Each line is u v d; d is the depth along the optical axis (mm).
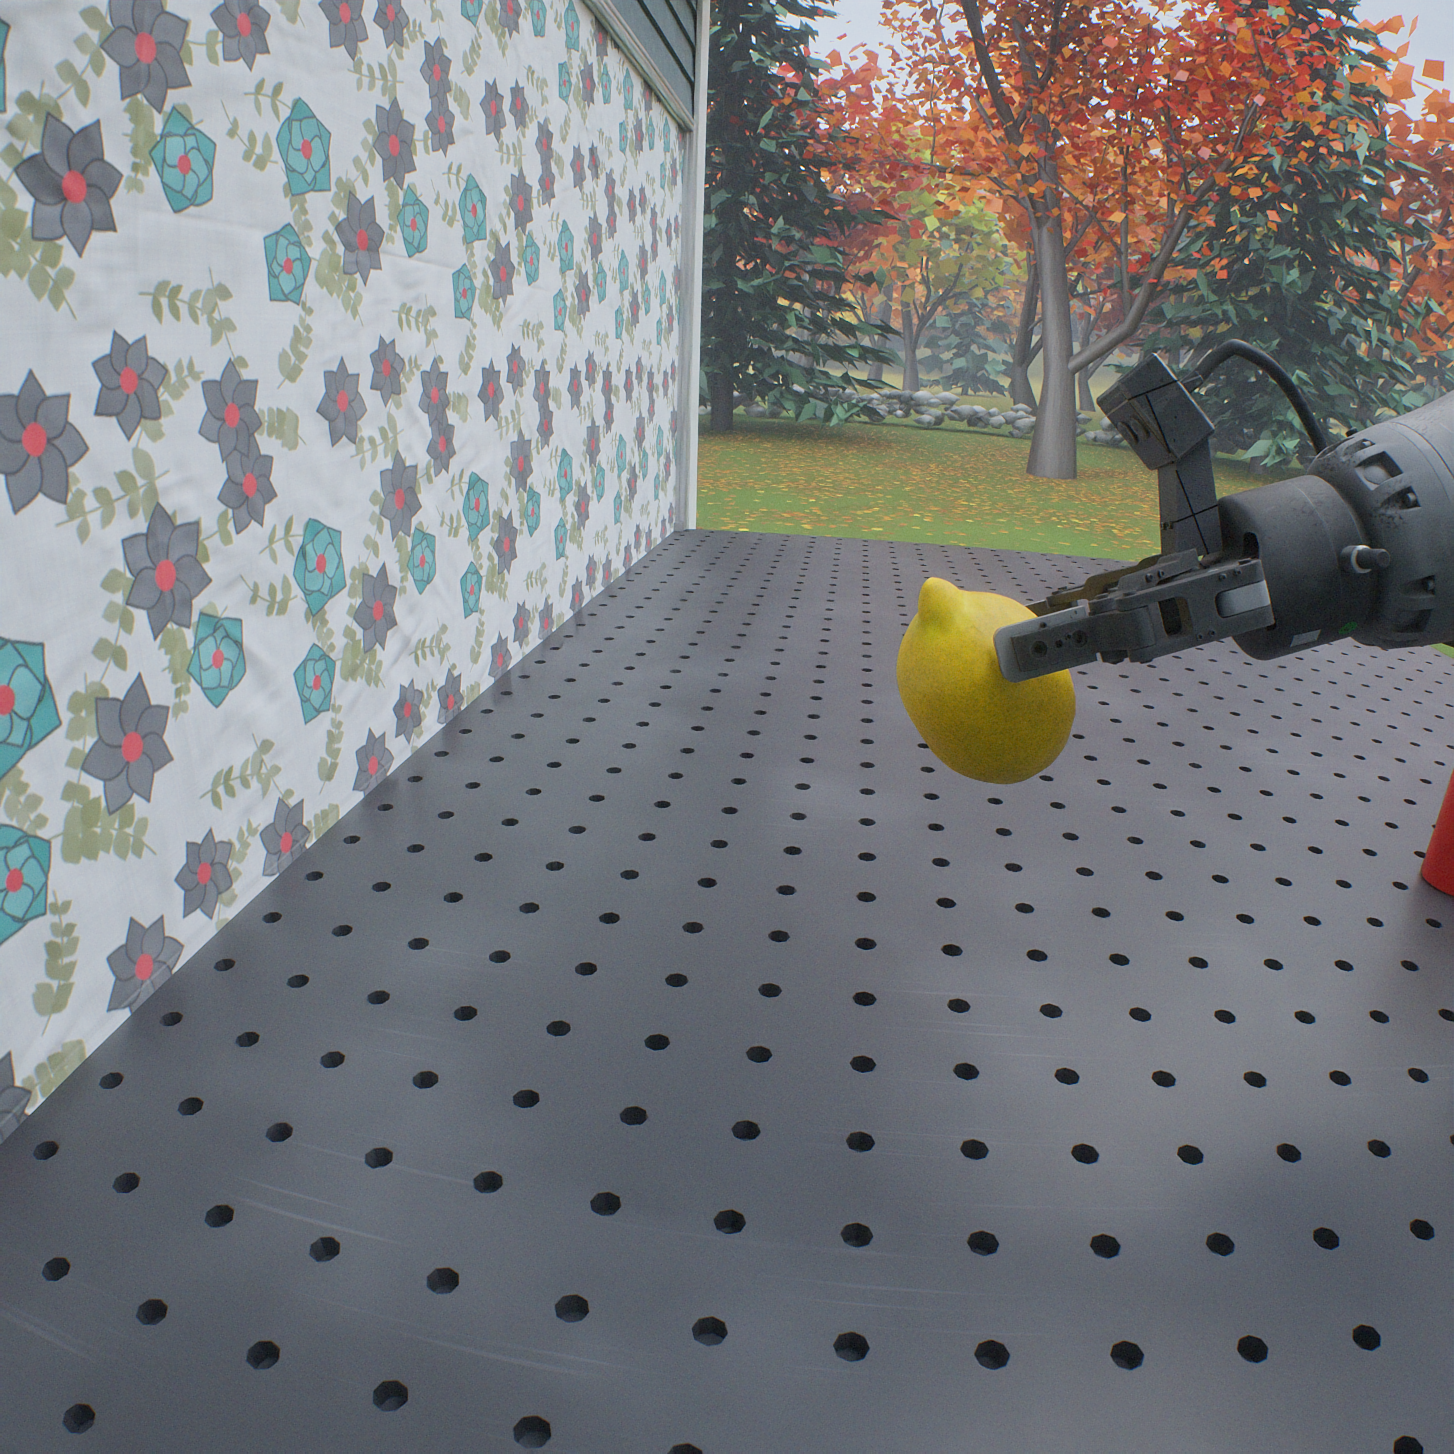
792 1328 283
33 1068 339
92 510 370
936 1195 341
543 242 920
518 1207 330
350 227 554
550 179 912
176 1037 400
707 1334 291
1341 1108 369
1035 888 572
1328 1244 304
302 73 461
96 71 308
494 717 828
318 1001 440
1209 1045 422
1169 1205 328
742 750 775
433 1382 253
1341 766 768
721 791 699
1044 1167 353
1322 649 1163
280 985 449
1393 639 339
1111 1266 302
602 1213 343
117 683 399
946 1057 422
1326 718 892
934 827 659
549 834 625
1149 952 502
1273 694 963
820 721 843
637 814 659
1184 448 345
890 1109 390
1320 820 663
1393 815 669
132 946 414
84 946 378
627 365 1326
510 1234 317
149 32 332
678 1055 422
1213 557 377
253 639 513
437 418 731
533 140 847
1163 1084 408
